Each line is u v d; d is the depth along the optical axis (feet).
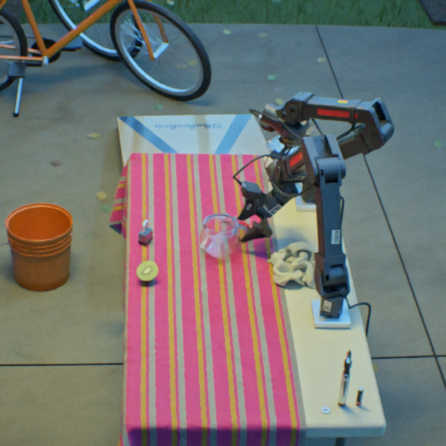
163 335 9.633
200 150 15.909
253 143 16.222
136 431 8.756
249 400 9.036
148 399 8.986
